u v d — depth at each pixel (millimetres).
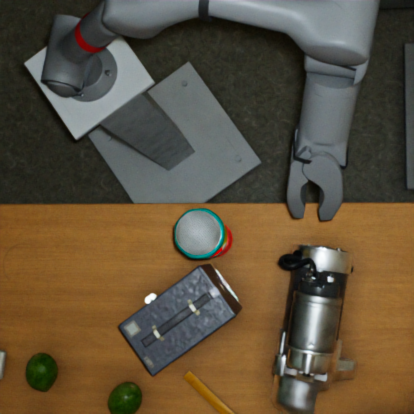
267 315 1041
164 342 927
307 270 955
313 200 1896
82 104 1127
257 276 1047
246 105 1942
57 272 1092
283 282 1041
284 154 1917
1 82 2051
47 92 1137
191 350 1053
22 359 1089
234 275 1052
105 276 1081
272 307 1041
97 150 1993
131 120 1332
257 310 1044
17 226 1107
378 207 1030
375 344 1016
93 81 1095
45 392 1080
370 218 1031
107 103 1121
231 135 1929
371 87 1897
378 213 1030
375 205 1031
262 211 1054
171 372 1055
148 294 1069
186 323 925
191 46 1978
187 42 1980
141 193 1952
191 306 916
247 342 1042
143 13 663
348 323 1023
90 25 809
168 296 931
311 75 765
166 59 1985
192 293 927
